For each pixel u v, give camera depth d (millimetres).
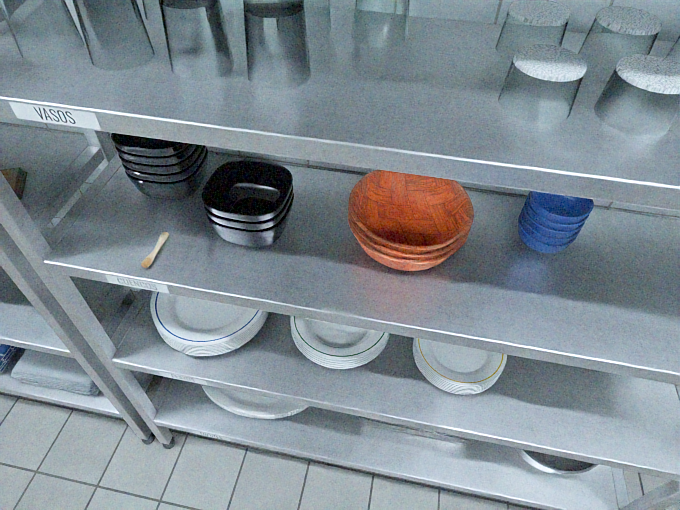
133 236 845
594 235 866
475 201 922
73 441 1487
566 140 512
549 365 1067
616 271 809
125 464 1444
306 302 755
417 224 826
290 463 1454
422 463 1248
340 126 522
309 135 510
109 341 1042
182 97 557
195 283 777
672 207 480
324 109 545
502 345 716
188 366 1051
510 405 1003
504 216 895
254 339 1099
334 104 552
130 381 1160
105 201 905
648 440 958
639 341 717
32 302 923
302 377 1038
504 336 719
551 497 1198
